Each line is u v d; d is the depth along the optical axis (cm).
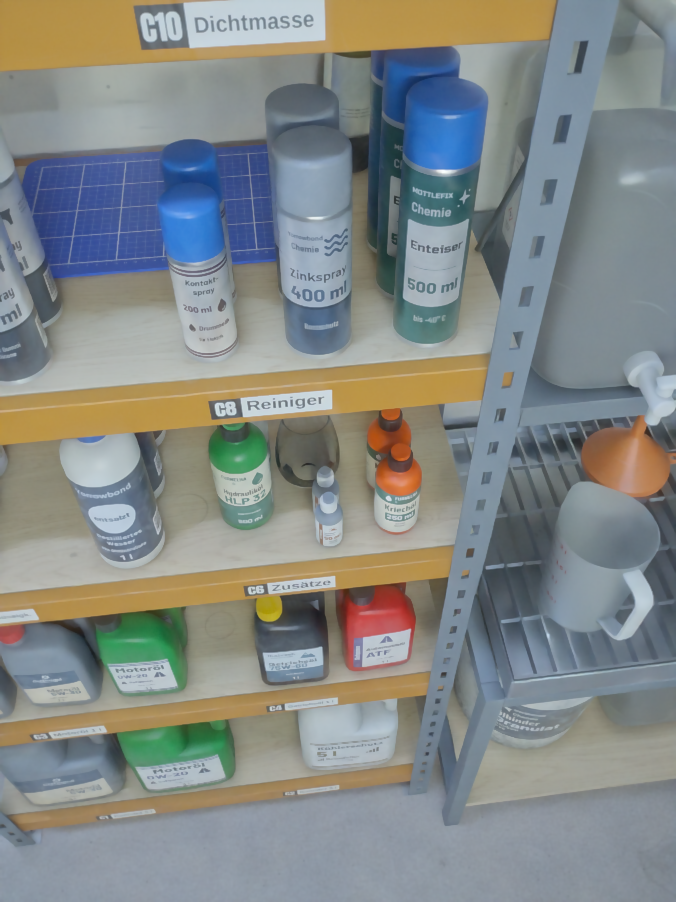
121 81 95.4
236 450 92.1
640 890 159.0
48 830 166.5
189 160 68.3
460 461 147.4
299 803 169.8
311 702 128.1
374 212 82.9
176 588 97.5
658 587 130.0
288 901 157.9
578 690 119.1
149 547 97.3
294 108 66.0
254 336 77.7
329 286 69.4
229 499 97.6
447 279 70.6
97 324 78.9
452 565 100.5
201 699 126.8
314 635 116.7
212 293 69.4
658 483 134.6
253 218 90.0
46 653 112.9
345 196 63.9
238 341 76.7
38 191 93.7
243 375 74.5
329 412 76.8
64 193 93.4
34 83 94.4
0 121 97.3
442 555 100.4
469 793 151.4
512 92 102.5
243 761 162.7
